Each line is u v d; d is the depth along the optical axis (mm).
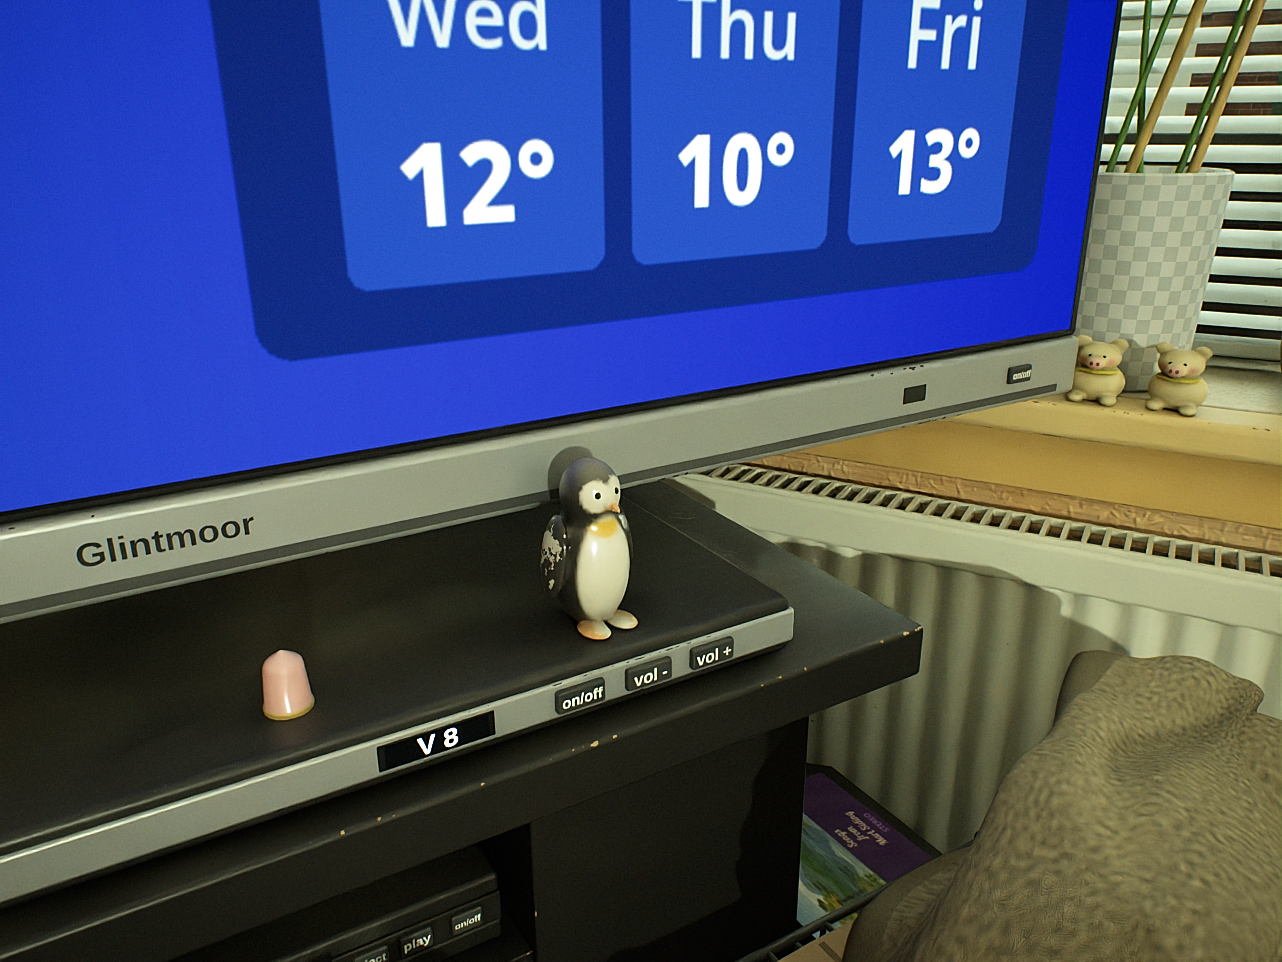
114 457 378
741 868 587
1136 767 460
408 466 437
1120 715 507
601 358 475
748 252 501
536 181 432
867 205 532
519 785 415
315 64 373
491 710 413
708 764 546
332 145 385
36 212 342
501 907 554
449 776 409
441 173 410
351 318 408
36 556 371
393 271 412
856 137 515
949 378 601
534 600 487
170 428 385
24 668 430
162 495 394
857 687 511
